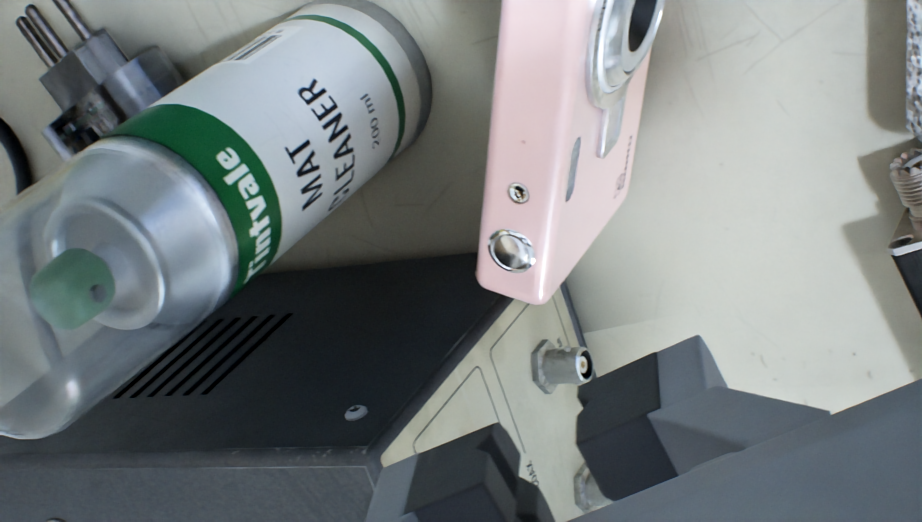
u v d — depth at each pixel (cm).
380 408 34.4
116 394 40.6
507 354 38.1
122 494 37.3
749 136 37.0
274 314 42.3
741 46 35.9
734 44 36.0
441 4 39.2
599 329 42.0
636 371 15.7
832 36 34.8
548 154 32.4
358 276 42.8
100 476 37.3
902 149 35.3
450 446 16.3
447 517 15.2
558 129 32.0
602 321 41.8
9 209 51.0
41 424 40.3
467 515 15.2
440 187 42.1
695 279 39.7
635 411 14.8
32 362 54.5
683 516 10.5
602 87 32.9
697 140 37.7
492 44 39.1
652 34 34.4
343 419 34.5
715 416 13.6
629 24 32.3
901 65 34.4
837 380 39.3
